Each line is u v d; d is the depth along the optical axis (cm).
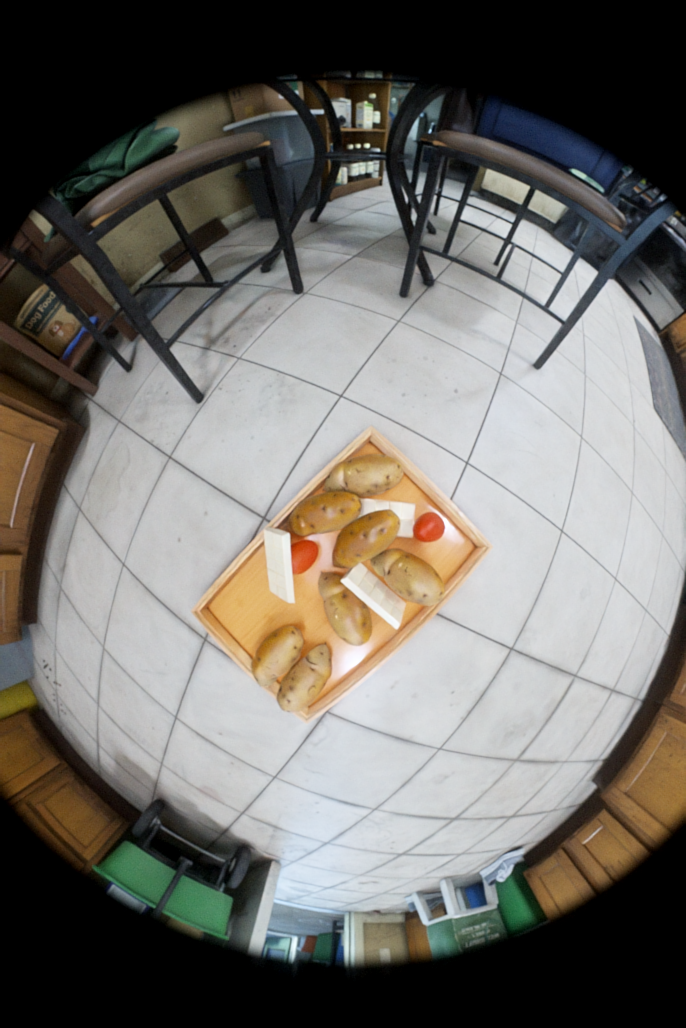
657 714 26.5
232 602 41.5
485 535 44.4
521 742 38.7
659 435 48.8
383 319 49.9
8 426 17.8
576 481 45.9
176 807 33.7
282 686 32.9
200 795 35.7
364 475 36.5
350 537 35.9
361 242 55.4
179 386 48.0
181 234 29.7
